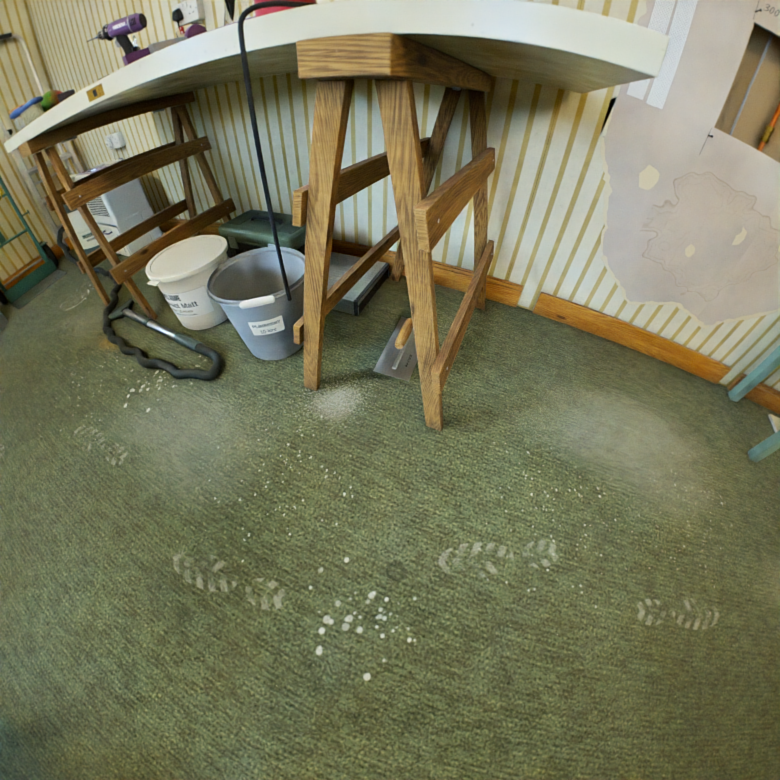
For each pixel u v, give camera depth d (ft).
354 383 2.939
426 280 1.604
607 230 2.683
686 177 1.948
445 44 0.849
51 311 3.721
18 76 2.478
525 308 3.819
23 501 1.878
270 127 3.177
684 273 2.552
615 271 2.942
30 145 1.613
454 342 2.160
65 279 4.374
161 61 0.944
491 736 1.241
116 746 0.955
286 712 1.314
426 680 1.480
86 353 3.109
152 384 2.841
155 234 4.622
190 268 2.783
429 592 1.834
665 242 2.456
